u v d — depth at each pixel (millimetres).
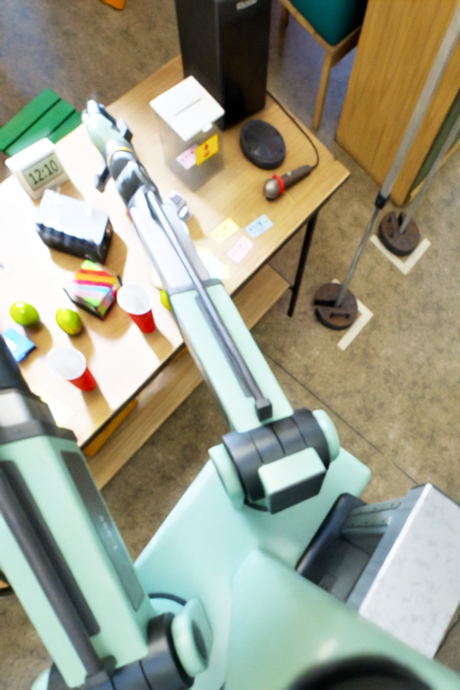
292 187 1088
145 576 529
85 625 339
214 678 545
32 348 849
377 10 1448
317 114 1843
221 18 809
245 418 432
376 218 1312
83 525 330
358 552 618
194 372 1441
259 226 1047
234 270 1015
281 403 448
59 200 846
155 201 493
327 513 618
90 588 339
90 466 1308
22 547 292
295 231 1095
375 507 503
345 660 100
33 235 876
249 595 275
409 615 357
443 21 1367
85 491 353
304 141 1113
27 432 303
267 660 125
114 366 905
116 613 350
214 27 824
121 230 936
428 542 370
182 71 1018
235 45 872
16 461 305
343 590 605
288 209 1079
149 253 542
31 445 307
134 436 1359
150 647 369
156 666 364
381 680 94
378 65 1585
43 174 859
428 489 376
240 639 197
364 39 1542
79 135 925
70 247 869
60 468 320
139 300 876
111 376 902
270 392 451
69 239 853
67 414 866
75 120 1176
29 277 867
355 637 107
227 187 1029
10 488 290
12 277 856
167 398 1404
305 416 439
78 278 855
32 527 313
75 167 916
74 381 807
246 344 471
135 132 967
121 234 935
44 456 312
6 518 285
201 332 466
